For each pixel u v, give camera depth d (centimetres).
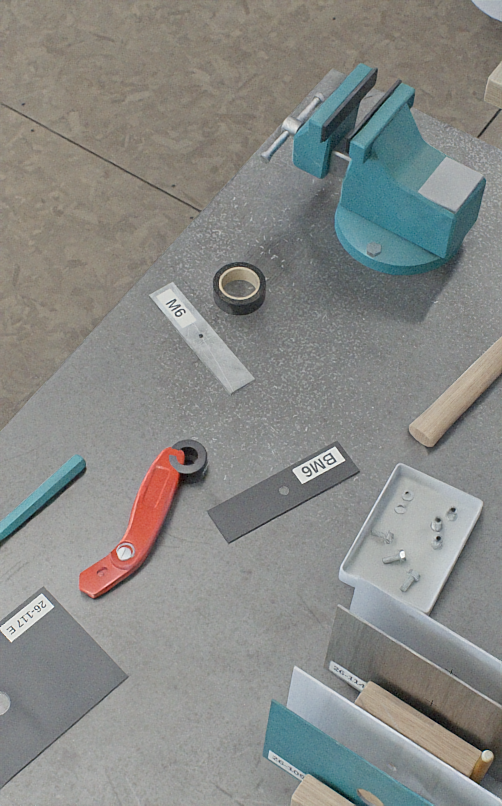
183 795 112.5
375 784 102.3
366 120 133.2
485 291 140.4
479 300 139.8
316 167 141.7
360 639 108.8
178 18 287.9
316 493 127.5
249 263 142.2
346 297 139.9
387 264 140.6
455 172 136.3
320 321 138.3
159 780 113.1
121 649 119.3
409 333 137.5
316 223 145.1
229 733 115.3
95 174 264.5
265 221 145.2
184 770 113.6
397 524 125.7
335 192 147.5
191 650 119.3
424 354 136.2
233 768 113.7
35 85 277.2
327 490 127.9
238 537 125.0
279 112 273.6
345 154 139.5
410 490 127.3
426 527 125.5
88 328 244.9
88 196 261.5
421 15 288.8
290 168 149.3
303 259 142.5
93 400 133.1
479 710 105.1
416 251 140.7
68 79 278.1
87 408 132.6
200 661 118.7
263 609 121.4
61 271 251.8
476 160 150.0
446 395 131.3
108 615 121.0
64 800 112.2
